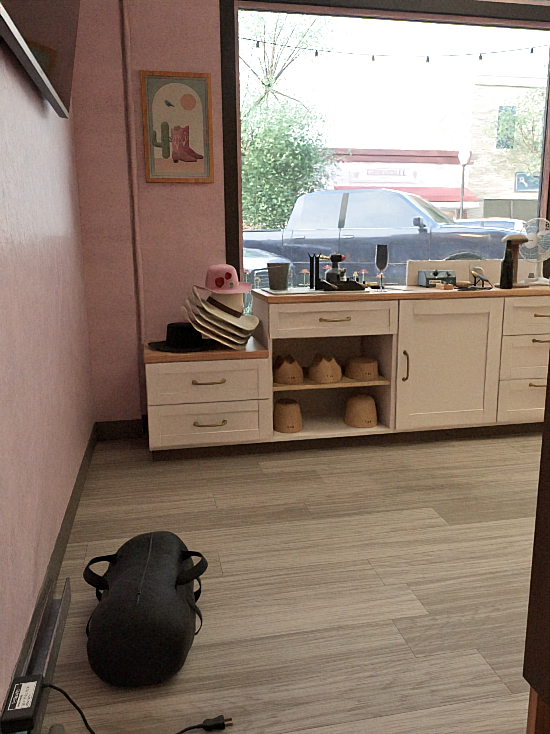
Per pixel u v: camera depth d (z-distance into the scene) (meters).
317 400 3.216
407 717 1.233
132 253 2.914
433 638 1.479
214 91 2.886
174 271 3.012
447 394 2.880
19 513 1.348
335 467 2.626
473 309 2.813
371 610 1.595
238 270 3.071
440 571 1.783
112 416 3.011
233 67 2.879
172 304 3.041
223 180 2.974
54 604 1.631
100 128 2.745
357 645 1.456
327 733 1.194
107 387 2.978
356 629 1.517
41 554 1.565
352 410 2.912
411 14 3.047
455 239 7.892
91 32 2.662
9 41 1.322
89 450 2.691
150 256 2.975
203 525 2.091
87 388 2.756
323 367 2.803
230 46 2.858
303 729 1.205
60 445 1.951
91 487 2.433
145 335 3.026
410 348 2.787
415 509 2.202
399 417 2.844
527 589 1.685
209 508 2.227
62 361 2.074
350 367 2.879
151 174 2.886
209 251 3.027
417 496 2.316
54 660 1.381
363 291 2.750
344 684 1.327
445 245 7.966
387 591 1.682
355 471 2.578
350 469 2.601
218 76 2.877
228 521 2.120
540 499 0.861
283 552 1.902
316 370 2.821
